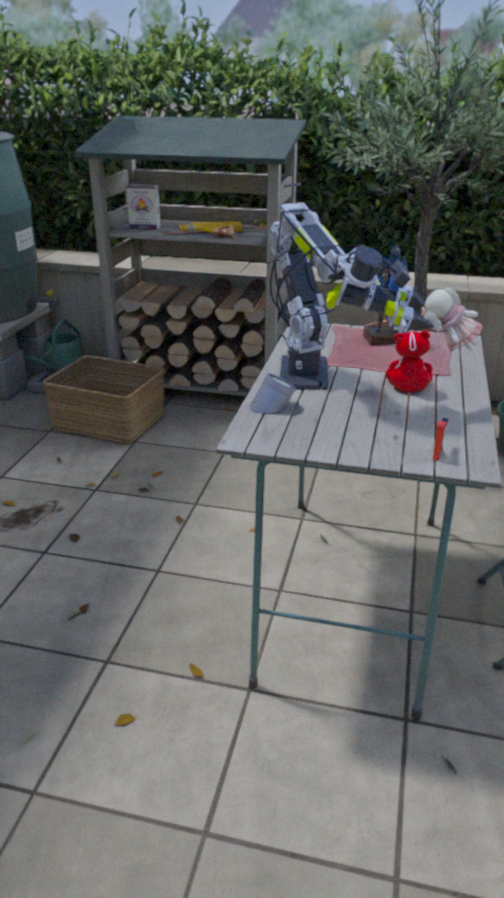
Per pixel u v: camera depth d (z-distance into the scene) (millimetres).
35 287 3480
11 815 1542
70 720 1767
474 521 2541
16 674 1898
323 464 1482
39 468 2864
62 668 1917
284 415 1672
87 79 3654
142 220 3143
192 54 3624
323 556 2359
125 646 1990
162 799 1578
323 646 1994
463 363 1968
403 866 1448
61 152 3878
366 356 2008
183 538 2443
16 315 3392
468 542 2433
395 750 1692
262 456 1508
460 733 1735
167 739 1717
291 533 2473
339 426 1623
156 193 3102
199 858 1462
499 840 1497
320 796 1586
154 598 2169
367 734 1732
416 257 2825
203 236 3034
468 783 1615
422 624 2072
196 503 2642
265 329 3111
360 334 2169
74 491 2711
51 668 1917
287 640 2013
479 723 1762
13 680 1879
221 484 2759
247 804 1568
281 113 3486
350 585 2229
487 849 1480
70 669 1914
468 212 3592
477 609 2130
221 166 3776
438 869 1443
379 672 1910
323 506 2625
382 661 1945
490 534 2471
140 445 3037
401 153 2378
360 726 1753
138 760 1665
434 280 3351
